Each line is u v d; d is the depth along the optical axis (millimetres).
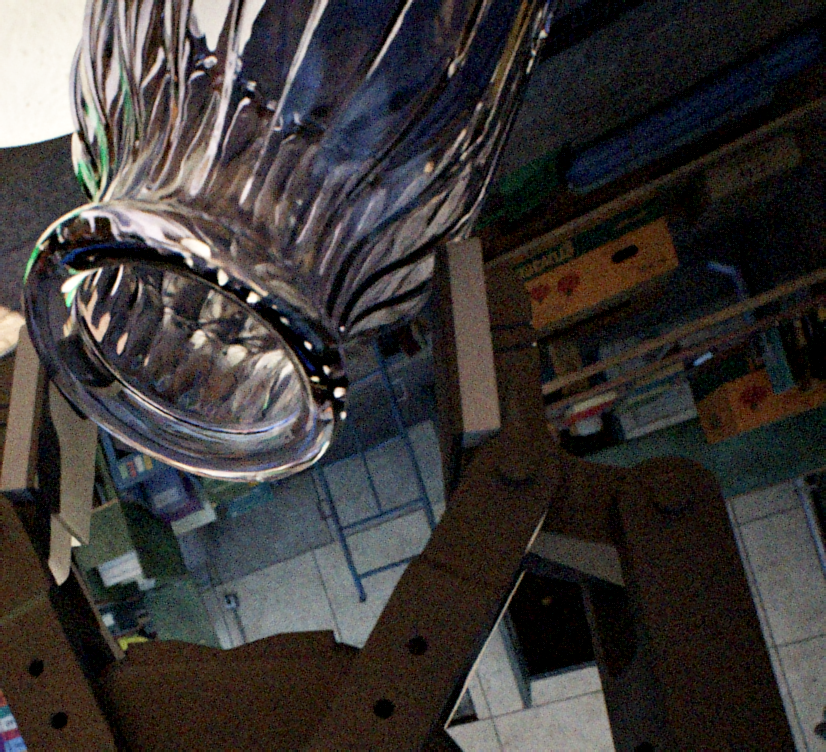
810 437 2470
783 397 2159
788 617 4821
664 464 93
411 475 5572
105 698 104
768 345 2062
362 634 5899
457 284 110
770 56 1976
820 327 1982
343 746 88
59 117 262
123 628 3424
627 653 106
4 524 118
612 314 2444
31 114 257
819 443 2461
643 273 2179
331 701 96
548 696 5447
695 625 87
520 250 2286
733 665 84
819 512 3593
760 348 2126
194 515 3276
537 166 2193
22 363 128
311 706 97
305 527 5940
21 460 122
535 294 2295
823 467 2477
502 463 97
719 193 2120
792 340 2039
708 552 89
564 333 2627
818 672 4806
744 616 86
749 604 86
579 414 2288
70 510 133
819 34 1928
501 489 98
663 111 2090
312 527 5919
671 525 91
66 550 134
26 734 100
